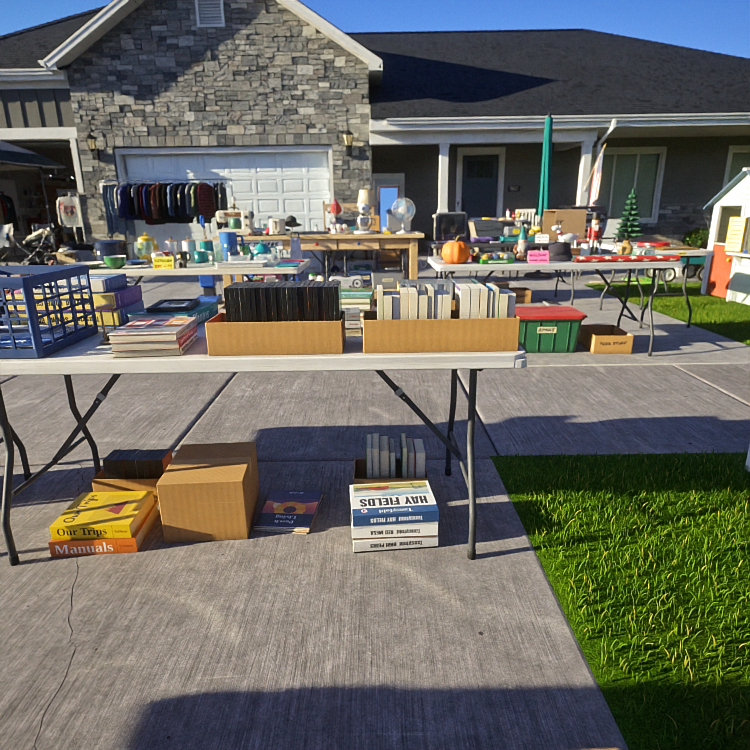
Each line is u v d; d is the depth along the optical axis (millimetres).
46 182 17171
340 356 1592
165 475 1971
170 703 1336
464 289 1599
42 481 2451
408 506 1914
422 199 14554
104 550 1918
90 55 11991
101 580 1786
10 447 1851
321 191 13154
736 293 6464
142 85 12153
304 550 1927
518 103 12183
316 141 12496
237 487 1933
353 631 1555
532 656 1459
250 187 13116
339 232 6445
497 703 1323
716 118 11617
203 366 1595
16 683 1400
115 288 2122
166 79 12127
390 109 12002
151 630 1570
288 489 2348
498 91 12815
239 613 1631
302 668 1432
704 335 4968
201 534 1977
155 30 11843
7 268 1884
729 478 2374
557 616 1600
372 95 12718
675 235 14777
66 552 1909
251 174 13027
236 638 1536
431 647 1494
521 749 1210
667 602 1629
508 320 1592
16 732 1267
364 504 1931
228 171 13007
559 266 4036
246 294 1584
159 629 1573
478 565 1832
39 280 1602
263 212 13295
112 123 12389
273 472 2502
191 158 12923
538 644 1499
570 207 10588
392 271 6785
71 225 13115
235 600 1685
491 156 14298
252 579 1780
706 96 12368
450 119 11575
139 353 1614
